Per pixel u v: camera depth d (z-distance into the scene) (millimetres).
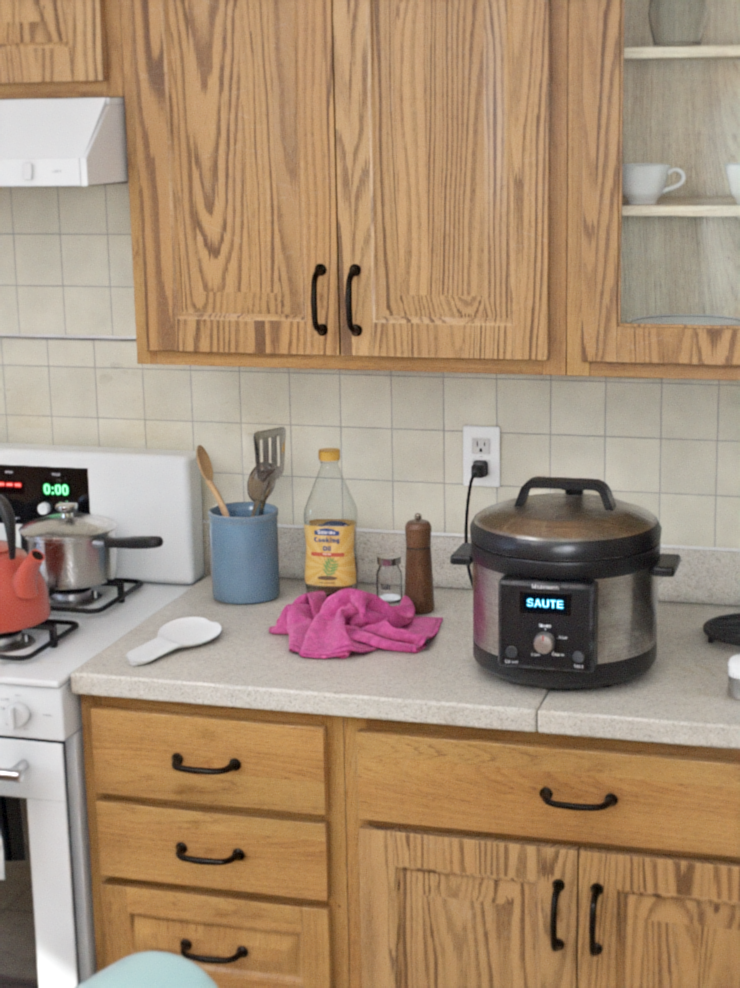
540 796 2695
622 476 3180
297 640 2952
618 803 2664
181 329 3016
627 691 2727
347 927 2866
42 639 3073
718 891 2650
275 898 2892
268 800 2832
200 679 2820
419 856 2778
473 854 2751
